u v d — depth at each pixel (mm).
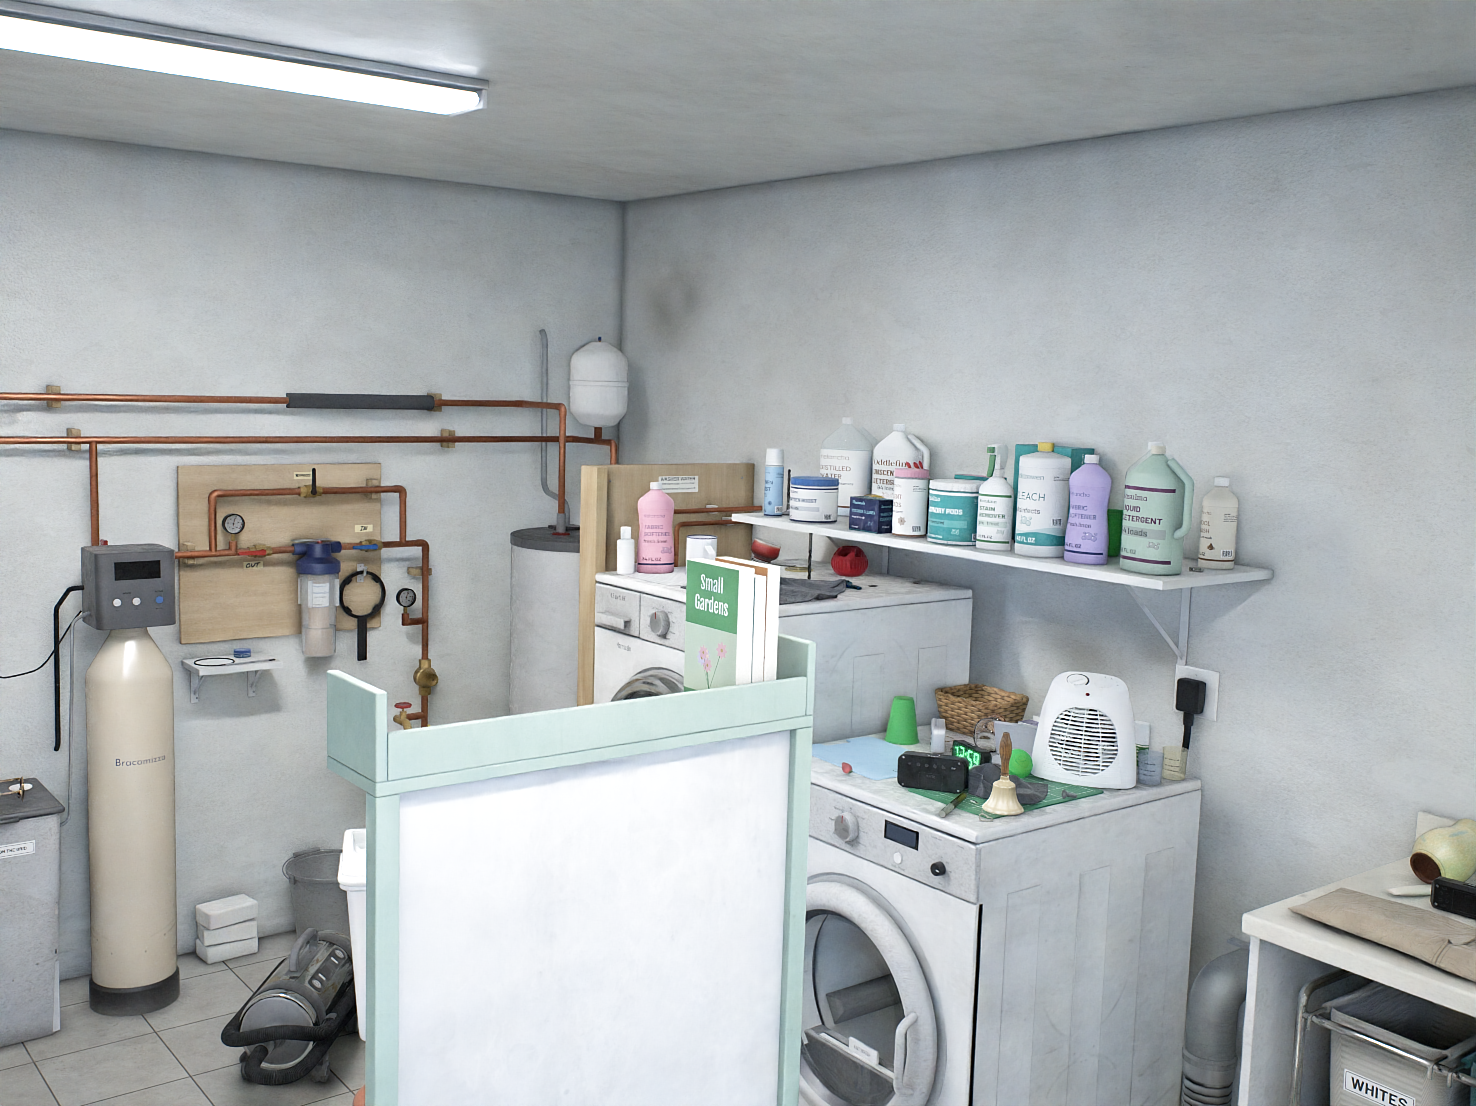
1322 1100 2823
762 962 1695
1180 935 3250
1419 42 2489
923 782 3061
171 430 4313
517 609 4737
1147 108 3142
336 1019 3715
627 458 5241
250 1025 3648
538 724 1457
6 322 4013
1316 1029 2778
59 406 4060
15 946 3868
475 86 3036
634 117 3443
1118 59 2678
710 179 4502
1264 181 3184
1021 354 3753
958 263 3912
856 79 2925
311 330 4536
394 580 4804
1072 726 3123
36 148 4009
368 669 4784
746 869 1663
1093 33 2486
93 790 4030
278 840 4664
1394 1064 2557
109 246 4151
